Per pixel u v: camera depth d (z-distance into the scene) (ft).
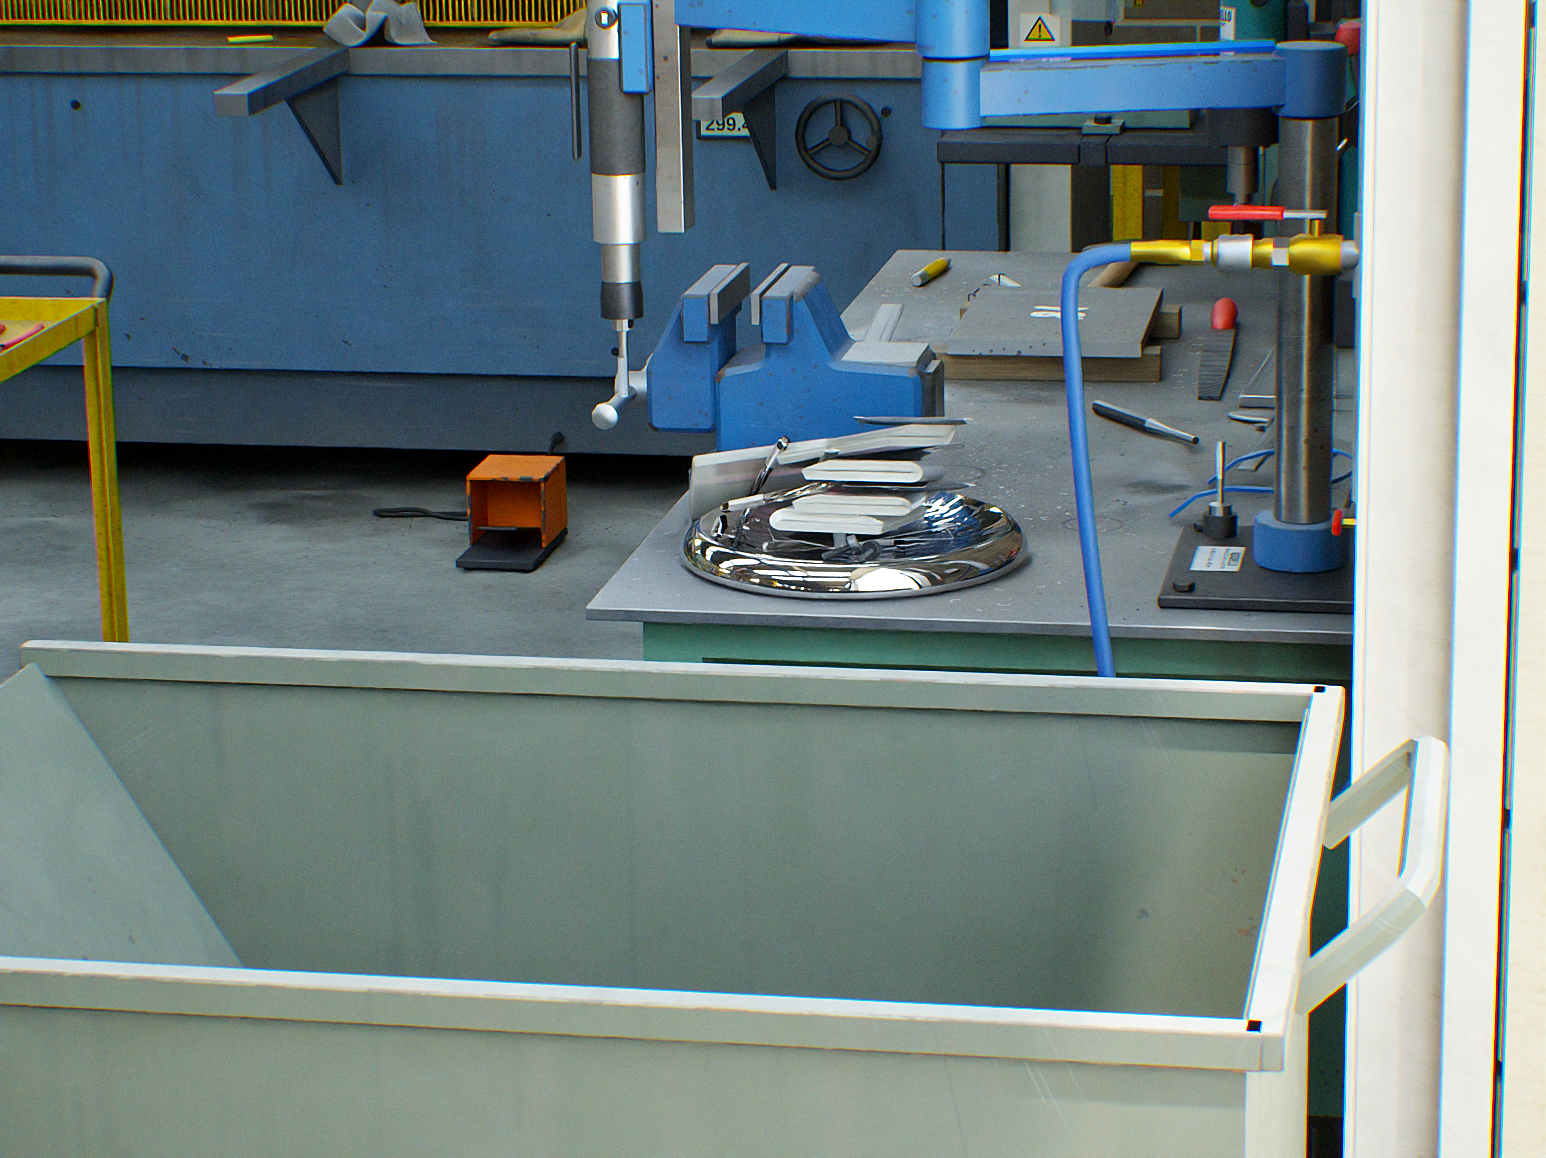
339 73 23.104
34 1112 7.935
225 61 23.434
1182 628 10.474
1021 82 10.444
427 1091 7.759
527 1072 7.708
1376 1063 10.126
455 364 23.721
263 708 10.050
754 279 23.240
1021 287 14.330
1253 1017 7.458
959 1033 7.486
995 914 9.823
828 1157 7.635
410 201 23.512
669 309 23.384
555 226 23.384
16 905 9.413
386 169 23.488
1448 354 9.623
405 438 24.007
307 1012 7.731
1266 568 10.875
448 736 9.975
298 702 10.028
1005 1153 7.564
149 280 23.948
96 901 9.755
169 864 10.180
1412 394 9.665
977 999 9.890
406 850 10.077
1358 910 9.990
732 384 11.815
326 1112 7.813
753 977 9.989
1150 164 16.424
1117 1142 7.515
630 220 11.121
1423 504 9.730
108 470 16.567
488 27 23.737
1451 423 9.665
